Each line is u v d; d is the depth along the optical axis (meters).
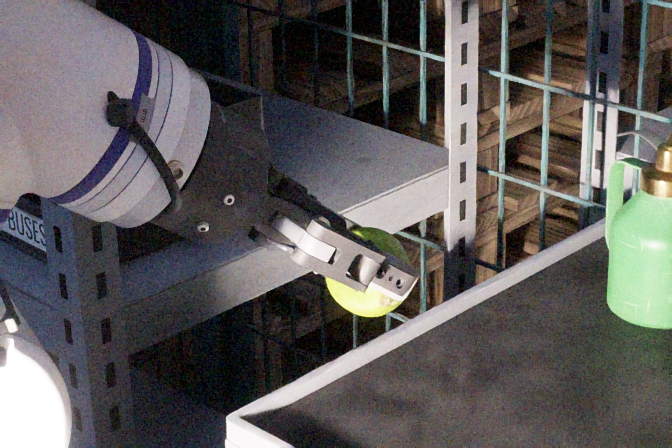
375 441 0.981
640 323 1.111
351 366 1.065
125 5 2.328
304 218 0.838
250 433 0.977
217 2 1.641
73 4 0.753
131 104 0.743
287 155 1.406
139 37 0.781
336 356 2.197
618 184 1.163
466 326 1.121
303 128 1.469
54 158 0.746
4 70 0.712
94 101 0.741
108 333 1.126
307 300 1.999
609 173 1.156
